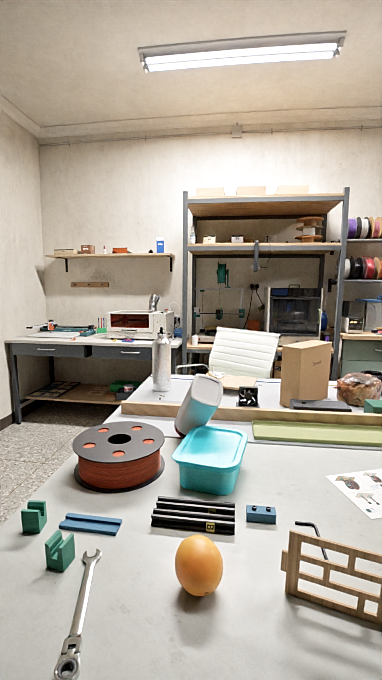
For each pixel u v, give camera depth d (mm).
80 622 369
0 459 2234
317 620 378
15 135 2742
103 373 3329
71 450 2383
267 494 628
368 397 1097
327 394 1203
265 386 1351
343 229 2261
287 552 408
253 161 2837
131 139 2941
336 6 1648
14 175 2757
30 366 3081
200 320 3110
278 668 327
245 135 2814
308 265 2902
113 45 1962
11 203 2737
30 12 1697
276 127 2770
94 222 3113
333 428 928
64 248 3193
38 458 2259
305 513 572
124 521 550
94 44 1951
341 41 1840
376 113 2622
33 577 435
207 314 2786
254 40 1894
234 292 3028
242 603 402
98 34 1870
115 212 3071
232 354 2304
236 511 579
